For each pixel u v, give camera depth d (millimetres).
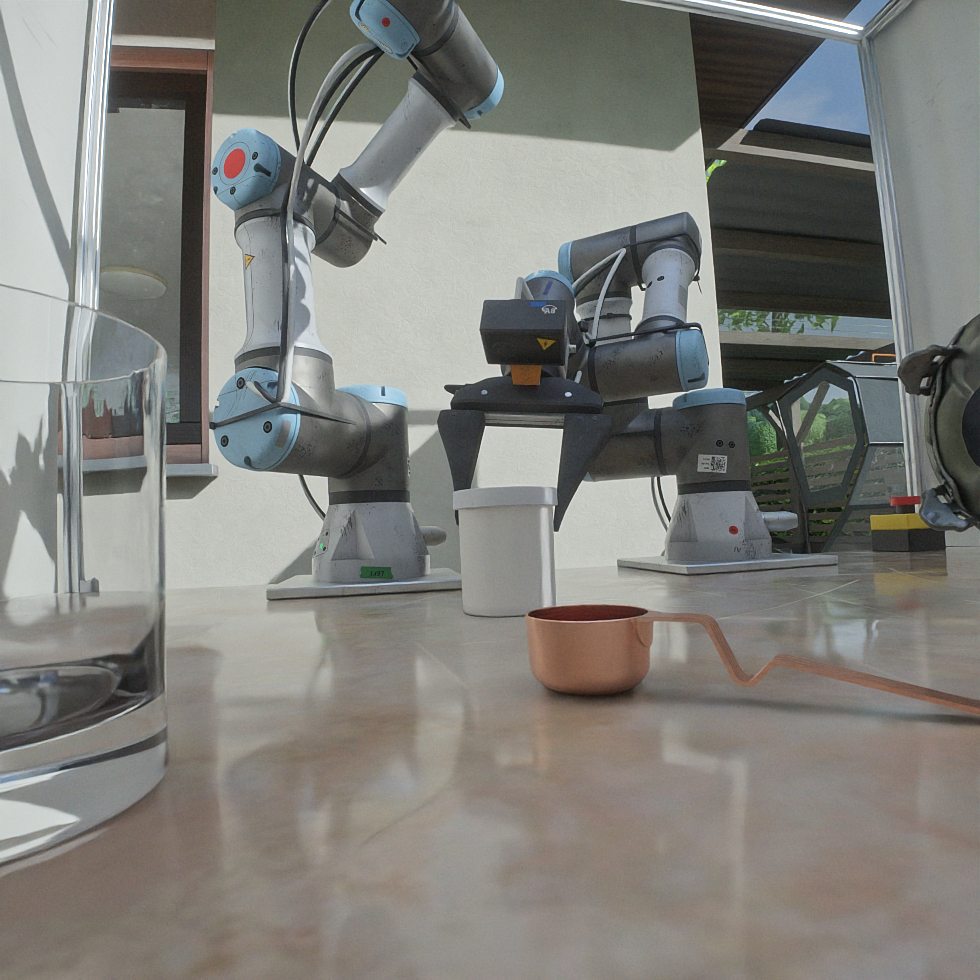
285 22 1310
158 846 105
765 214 2912
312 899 89
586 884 90
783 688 191
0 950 75
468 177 1373
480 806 119
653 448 731
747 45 1868
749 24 1781
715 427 697
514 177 1396
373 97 1341
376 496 614
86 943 77
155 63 1411
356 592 554
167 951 76
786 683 197
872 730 148
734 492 692
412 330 1327
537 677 201
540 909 85
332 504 627
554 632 192
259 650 297
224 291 1253
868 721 155
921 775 120
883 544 840
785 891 85
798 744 143
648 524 1409
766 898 84
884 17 901
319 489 1268
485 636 315
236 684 228
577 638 189
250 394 499
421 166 1353
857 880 86
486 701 194
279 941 79
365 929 81
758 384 6380
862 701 172
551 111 1425
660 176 1472
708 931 77
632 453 745
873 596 391
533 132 1412
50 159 654
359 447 580
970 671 195
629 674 190
